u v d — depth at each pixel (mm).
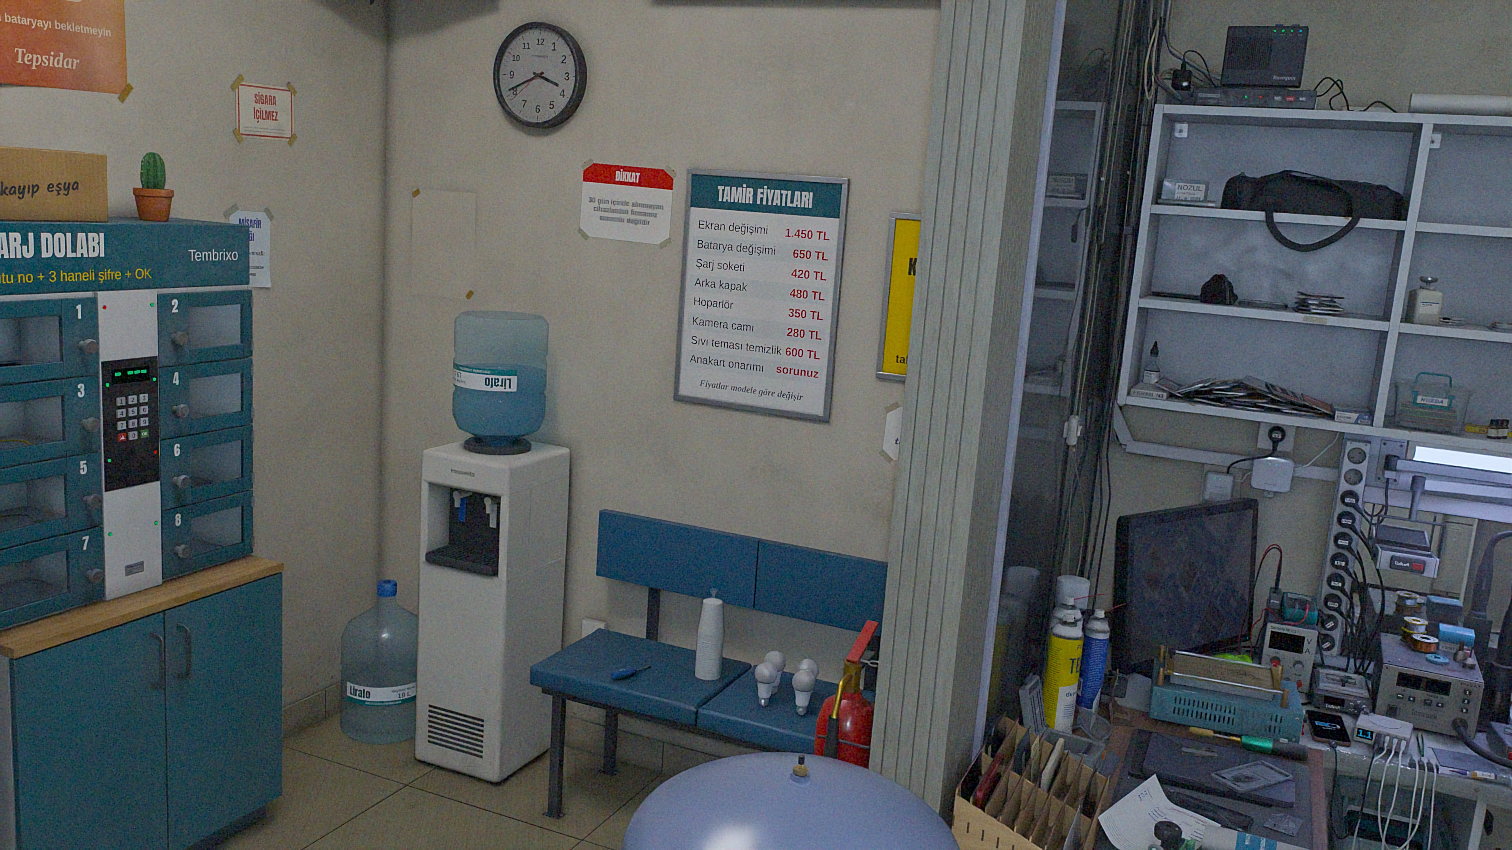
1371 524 2810
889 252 3238
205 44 3188
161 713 2884
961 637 1850
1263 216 2654
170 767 2931
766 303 3406
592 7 3504
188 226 2894
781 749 3084
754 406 3459
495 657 3517
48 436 2809
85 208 2675
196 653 2956
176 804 2964
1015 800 1957
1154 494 3061
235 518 3212
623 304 3598
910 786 1889
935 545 1818
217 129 3261
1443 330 2546
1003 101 1689
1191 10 2873
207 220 3272
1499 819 2848
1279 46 2663
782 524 3488
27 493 2866
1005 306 1810
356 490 3960
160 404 2875
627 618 3745
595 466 3715
